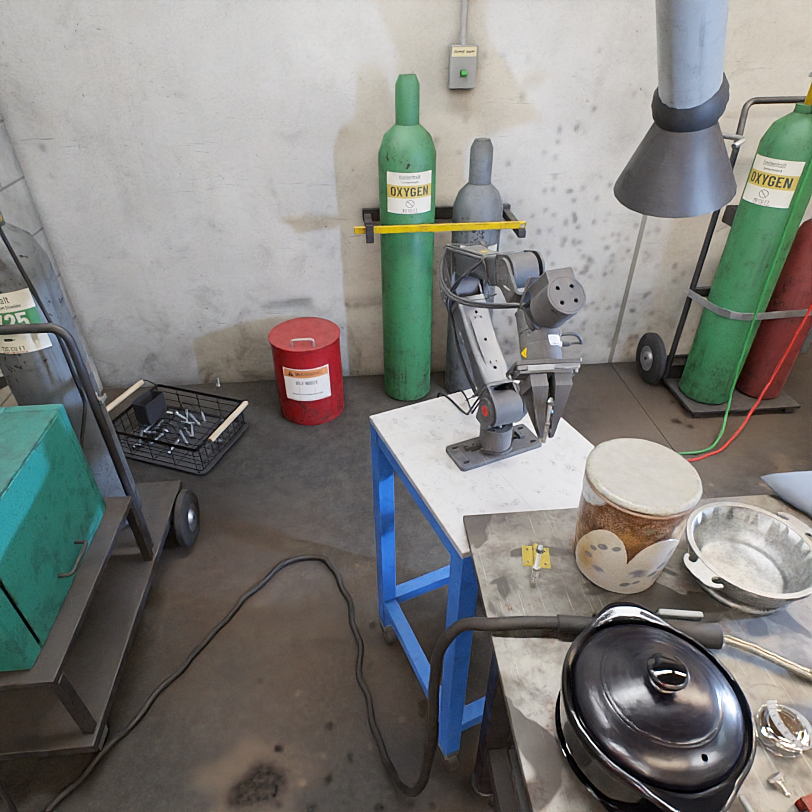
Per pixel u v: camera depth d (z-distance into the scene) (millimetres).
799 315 2382
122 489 1808
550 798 633
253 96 2165
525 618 788
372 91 2189
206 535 2065
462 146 2331
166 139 2224
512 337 2876
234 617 1791
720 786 557
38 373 1484
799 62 2257
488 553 912
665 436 2510
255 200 2385
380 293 2676
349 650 1698
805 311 2374
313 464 2375
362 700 1577
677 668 586
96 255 2461
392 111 2235
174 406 2691
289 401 2538
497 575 877
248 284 2595
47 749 1321
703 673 615
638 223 2585
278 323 2721
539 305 828
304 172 2337
